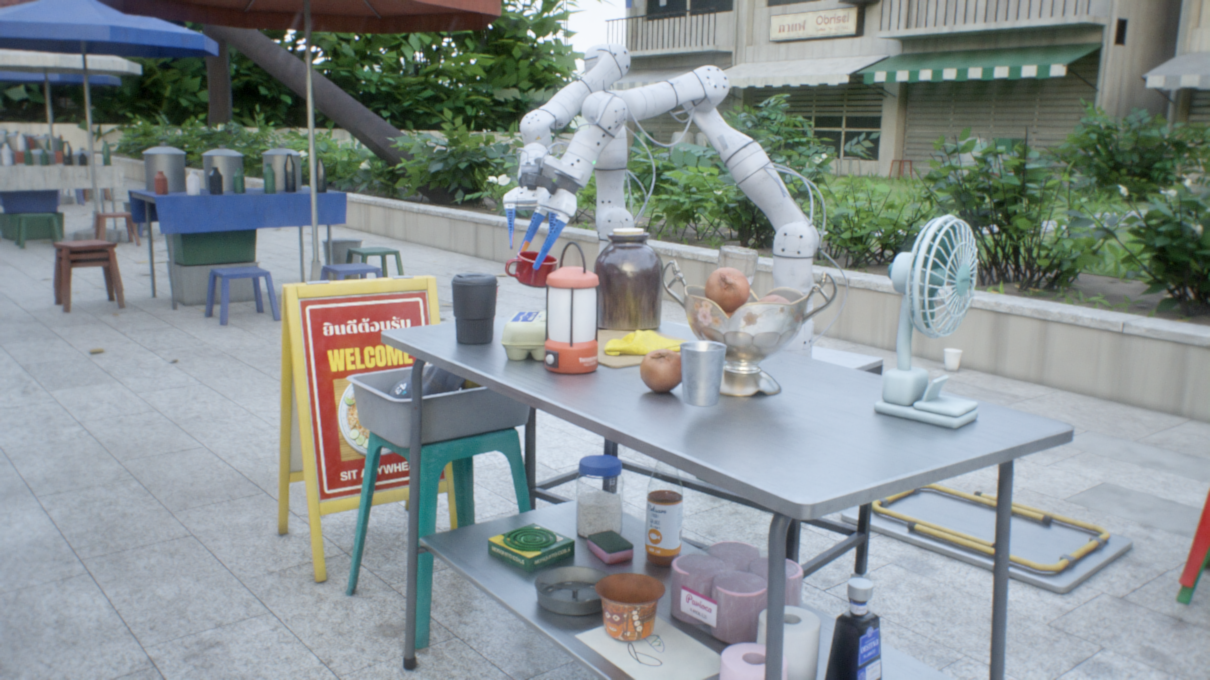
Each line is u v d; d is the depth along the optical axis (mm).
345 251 7726
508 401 2451
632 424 1478
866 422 1514
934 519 3132
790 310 1603
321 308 2700
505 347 1865
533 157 2397
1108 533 2988
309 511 2655
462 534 2236
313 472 2664
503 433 2455
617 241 2150
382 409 2341
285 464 2883
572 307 1747
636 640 1785
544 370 1798
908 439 1434
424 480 2324
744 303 1675
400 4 7181
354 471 2727
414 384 2096
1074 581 2720
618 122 2189
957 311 1566
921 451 1380
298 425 2861
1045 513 3147
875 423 1510
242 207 6540
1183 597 2652
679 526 2079
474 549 2158
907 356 1559
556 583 1998
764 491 1229
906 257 1526
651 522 2074
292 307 2655
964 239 1547
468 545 2178
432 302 2860
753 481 1248
